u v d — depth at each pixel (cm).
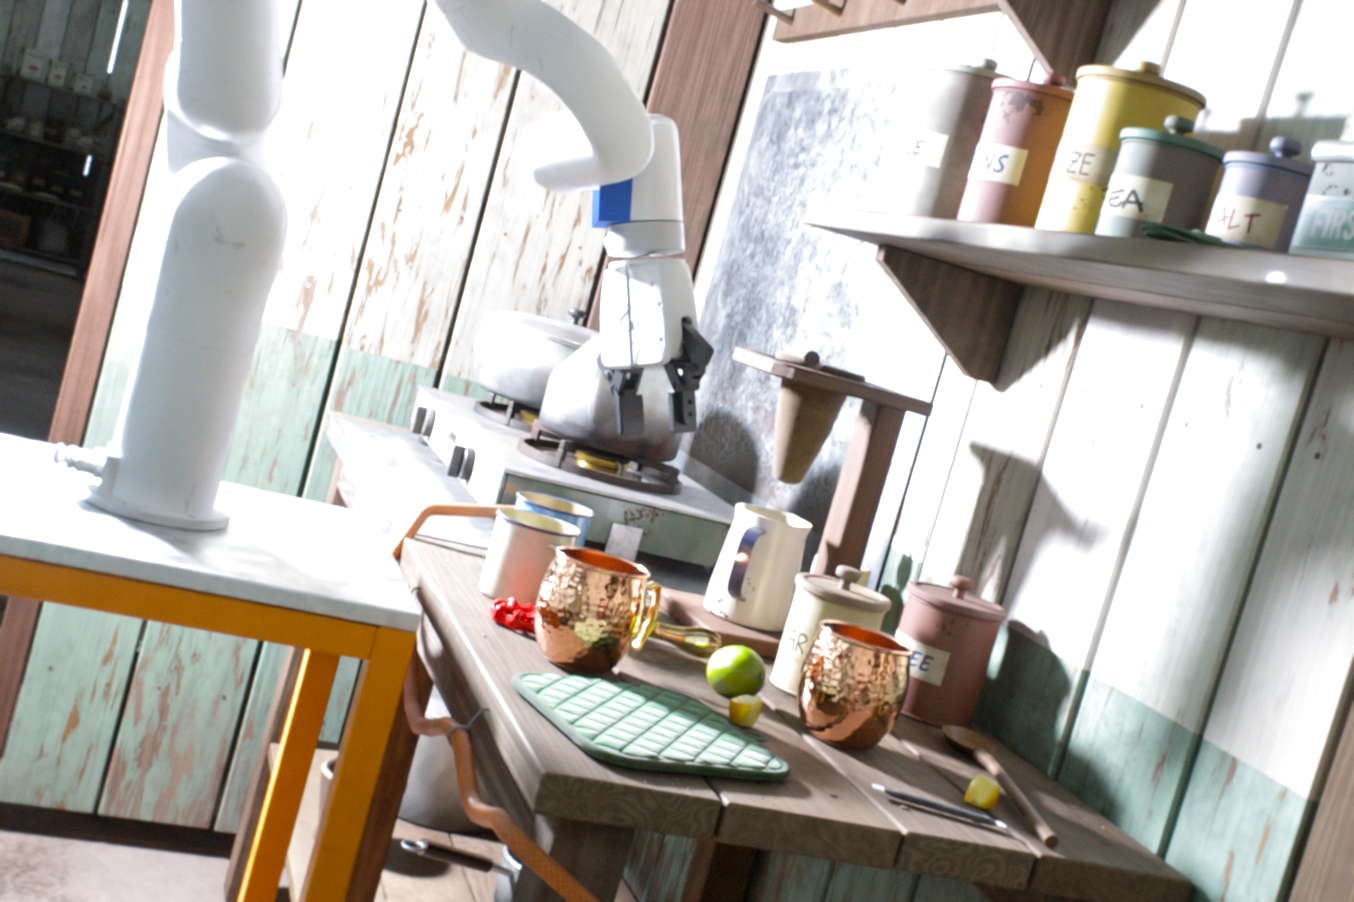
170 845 277.8
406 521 186.3
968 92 167.5
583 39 146.0
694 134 278.8
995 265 157.7
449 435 223.7
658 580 193.9
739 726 139.0
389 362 269.8
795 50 263.1
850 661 139.1
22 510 130.6
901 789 133.9
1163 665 142.5
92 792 267.8
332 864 134.3
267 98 137.7
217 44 134.7
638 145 148.4
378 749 133.7
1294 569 130.3
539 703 125.5
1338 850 119.9
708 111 278.8
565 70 144.2
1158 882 130.8
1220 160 134.6
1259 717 130.2
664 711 132.2
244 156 148.2
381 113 262.3
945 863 124.3
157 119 252.1
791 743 138.3
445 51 263.6
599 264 279.9
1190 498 144.2
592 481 200.0
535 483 192.1
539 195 272.5
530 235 273.2
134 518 137.6
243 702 274.7
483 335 235.7
